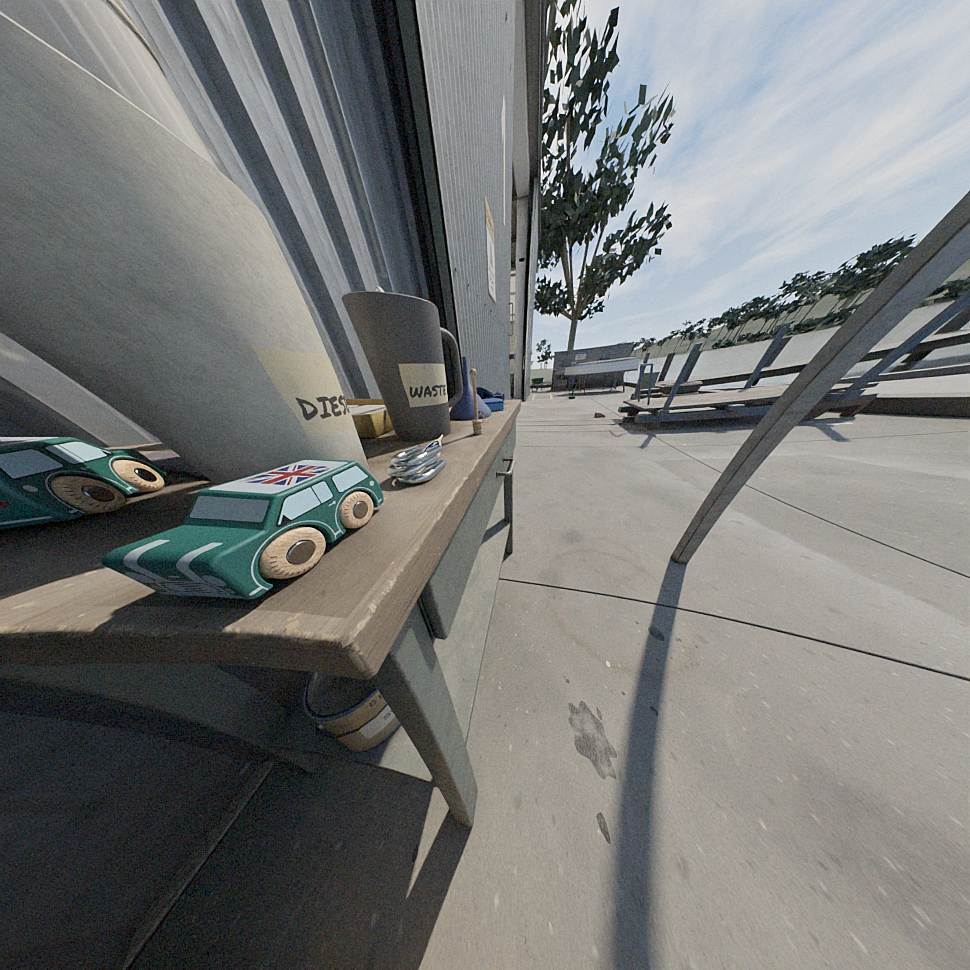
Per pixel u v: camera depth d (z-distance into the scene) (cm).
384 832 59.3
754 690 77.6
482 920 52.6
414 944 52.1
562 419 454.8
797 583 109.5
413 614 20.8
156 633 11.9
